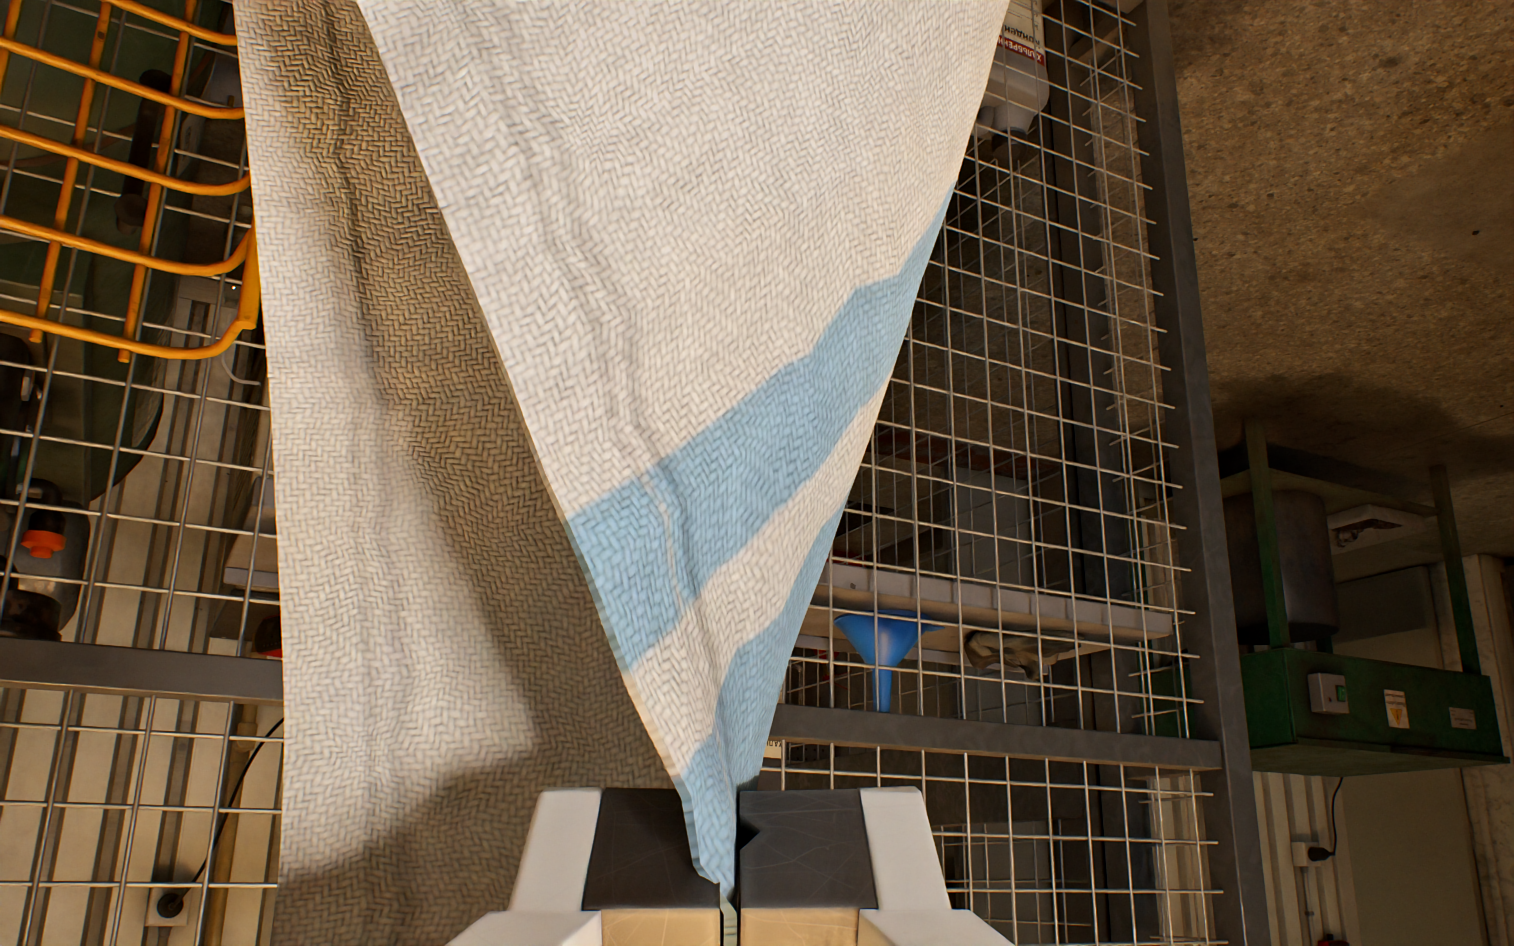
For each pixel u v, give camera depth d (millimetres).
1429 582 4839
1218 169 2195
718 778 89
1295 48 1877
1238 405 3270
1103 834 1442
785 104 103
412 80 96
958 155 121
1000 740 1157
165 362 1955
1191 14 1806
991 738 1153
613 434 92
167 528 2475
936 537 4392
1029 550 3777
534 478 124
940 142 116
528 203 95
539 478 124
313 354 122
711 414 97
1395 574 4930
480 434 124
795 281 102
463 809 110
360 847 107
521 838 110
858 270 106
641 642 87
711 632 93
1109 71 1934
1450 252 2474
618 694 116
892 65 110
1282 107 2019
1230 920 1253
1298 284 2611
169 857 2322
